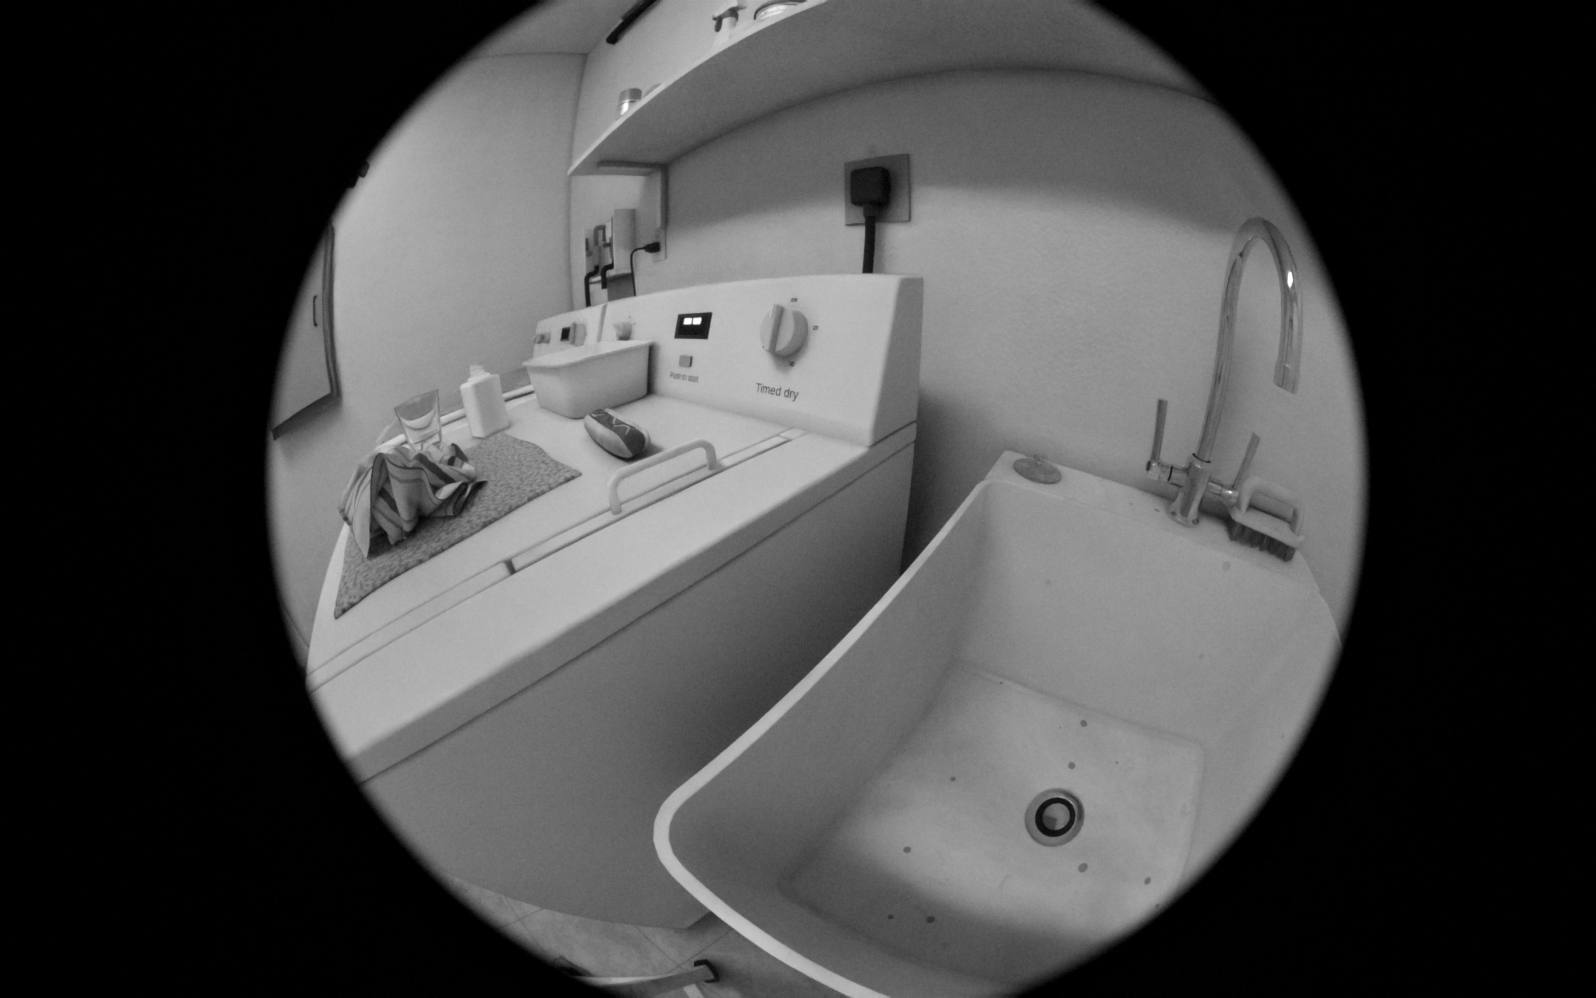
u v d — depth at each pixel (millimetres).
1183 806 223
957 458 605
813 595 383
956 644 545
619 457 385
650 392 631
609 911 222
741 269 732
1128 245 325
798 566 347
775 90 433
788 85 417
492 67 458
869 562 470
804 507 330
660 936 373
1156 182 254
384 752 71
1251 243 145
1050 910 180
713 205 709
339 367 552
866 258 527
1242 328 253
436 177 601
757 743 184
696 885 102
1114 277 357
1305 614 176
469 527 250
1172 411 365
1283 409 235
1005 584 483
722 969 317
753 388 476
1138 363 378
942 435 607
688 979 211
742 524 276
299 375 349
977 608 519
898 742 446
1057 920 163
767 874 245
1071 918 157
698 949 361
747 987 275
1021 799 340
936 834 320
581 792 195
